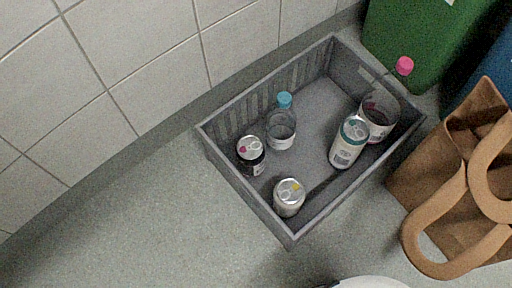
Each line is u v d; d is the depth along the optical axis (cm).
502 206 48.0
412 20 77.1
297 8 79.4
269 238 79.4
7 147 50.4
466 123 69.7
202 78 77.2
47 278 73.7
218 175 85.4
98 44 50.3
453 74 98.4
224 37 71.0
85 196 80.0
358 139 70.6
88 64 51.9
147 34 56.1
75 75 51.5
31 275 73.6
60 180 68.4
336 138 75.6
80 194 77.9
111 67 56.1
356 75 85.0
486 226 58.6
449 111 85.8
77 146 64.7
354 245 78.7
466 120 69.3
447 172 61.1
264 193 83.1
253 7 69.1
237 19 69.0
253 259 77.5
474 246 49.2
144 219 80.8
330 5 87.6
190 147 88.2
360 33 103.6
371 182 84.7
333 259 77.4
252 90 75.4
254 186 83.8
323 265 76.9
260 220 81.1
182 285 74.8
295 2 76.9
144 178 84.8
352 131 71.2
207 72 77.0
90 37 48.1
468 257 50.2
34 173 60.4
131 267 76.1
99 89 57.9
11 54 39.3
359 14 102.9
